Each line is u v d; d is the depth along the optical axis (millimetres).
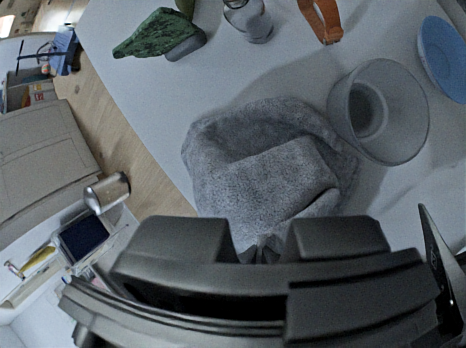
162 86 243
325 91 182
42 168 1002
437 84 98
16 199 698
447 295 53
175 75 231
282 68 188
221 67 209
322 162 151
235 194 146
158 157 290
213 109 233
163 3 188
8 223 575
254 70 199
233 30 185
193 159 168
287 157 150
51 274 1671
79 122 1464
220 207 151
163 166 293
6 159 668
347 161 186
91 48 259
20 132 849
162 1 187
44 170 1015
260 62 193
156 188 1342
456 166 135
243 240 156
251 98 213
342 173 196
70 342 1511
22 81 1063
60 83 1429
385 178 189
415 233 191
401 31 111
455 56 73
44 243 1041
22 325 833
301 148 155
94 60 267
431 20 64
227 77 212
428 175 162
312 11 145
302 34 164
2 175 608
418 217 183
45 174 1014
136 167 1343
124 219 1667
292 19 159
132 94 265
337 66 166
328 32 118
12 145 749
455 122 118
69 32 912
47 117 1171
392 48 128
